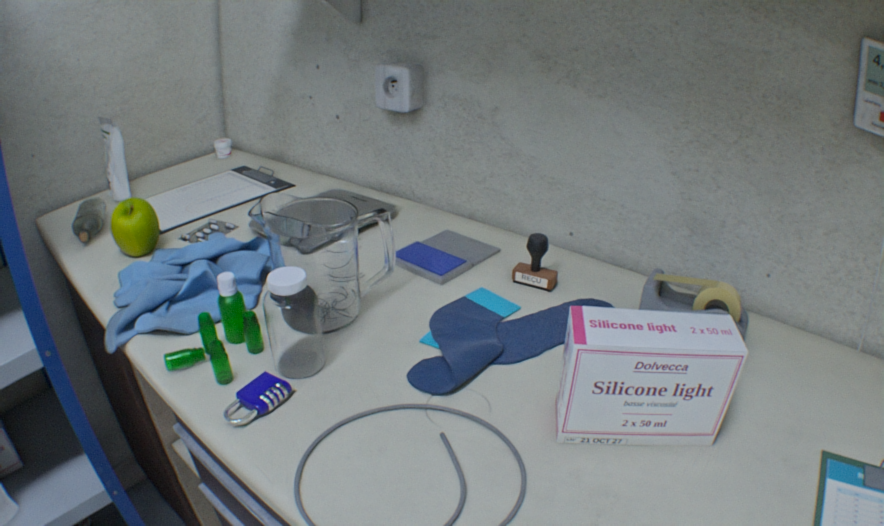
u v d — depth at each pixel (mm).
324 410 537
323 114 1126
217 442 487
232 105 1344
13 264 647
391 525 412
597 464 472
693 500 421
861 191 541
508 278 787
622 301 732
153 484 1322
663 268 776
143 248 814
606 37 703
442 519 420
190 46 1229
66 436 977
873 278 560
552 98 794
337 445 494
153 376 568
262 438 494
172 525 1291
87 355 1211
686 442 482
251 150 1351
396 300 731
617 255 819
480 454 488
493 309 707
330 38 1035
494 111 867
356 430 513
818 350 608
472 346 614
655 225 762
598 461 475
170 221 952
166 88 1215
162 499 1371
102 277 763
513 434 512
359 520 415
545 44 766
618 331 462
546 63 778
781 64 560
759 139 618
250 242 803
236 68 1279
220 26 1269
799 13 516
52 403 1064
